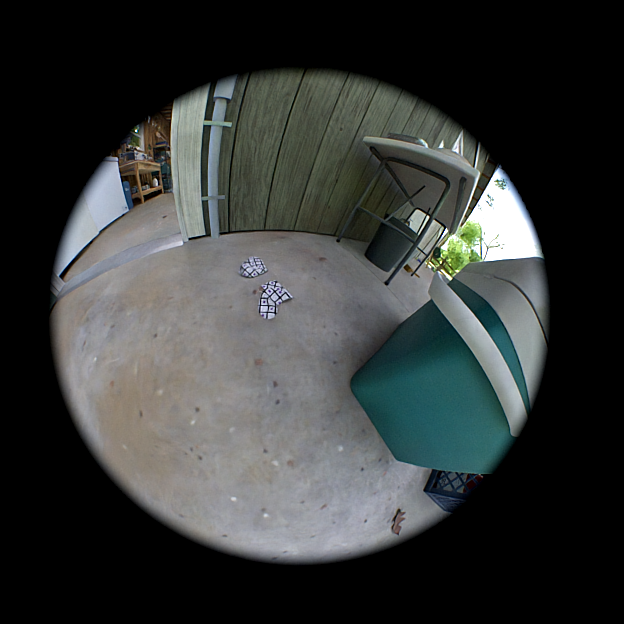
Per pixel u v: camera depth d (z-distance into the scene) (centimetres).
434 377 10.7
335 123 21.2
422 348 13.5
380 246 72.4
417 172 29.4
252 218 54.7
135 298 22.0
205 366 21.6
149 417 11.0
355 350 34.2
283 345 29.6
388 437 18.5
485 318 5.4
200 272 35.1
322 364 29.3
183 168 18.7
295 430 19.4
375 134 25.9
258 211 53.0
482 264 10.3
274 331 31.1
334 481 13.4
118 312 17.4
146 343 18.3
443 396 9.4
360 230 101.6
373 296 54.5
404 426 15.0
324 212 71.3
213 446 13.4
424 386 12.0
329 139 29.3
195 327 25.3
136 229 41.3
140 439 7.4
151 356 17.6
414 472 13.2
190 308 27.4
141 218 52.7
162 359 18.5
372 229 107.4
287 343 30.2
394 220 56.4
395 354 20.2
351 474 14.5
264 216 57.0
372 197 71.7
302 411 22.0
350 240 103.8
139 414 10.1
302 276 47.1
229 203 42.9
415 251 81.3
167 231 45.8
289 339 30.9
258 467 13.4
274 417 20.1
